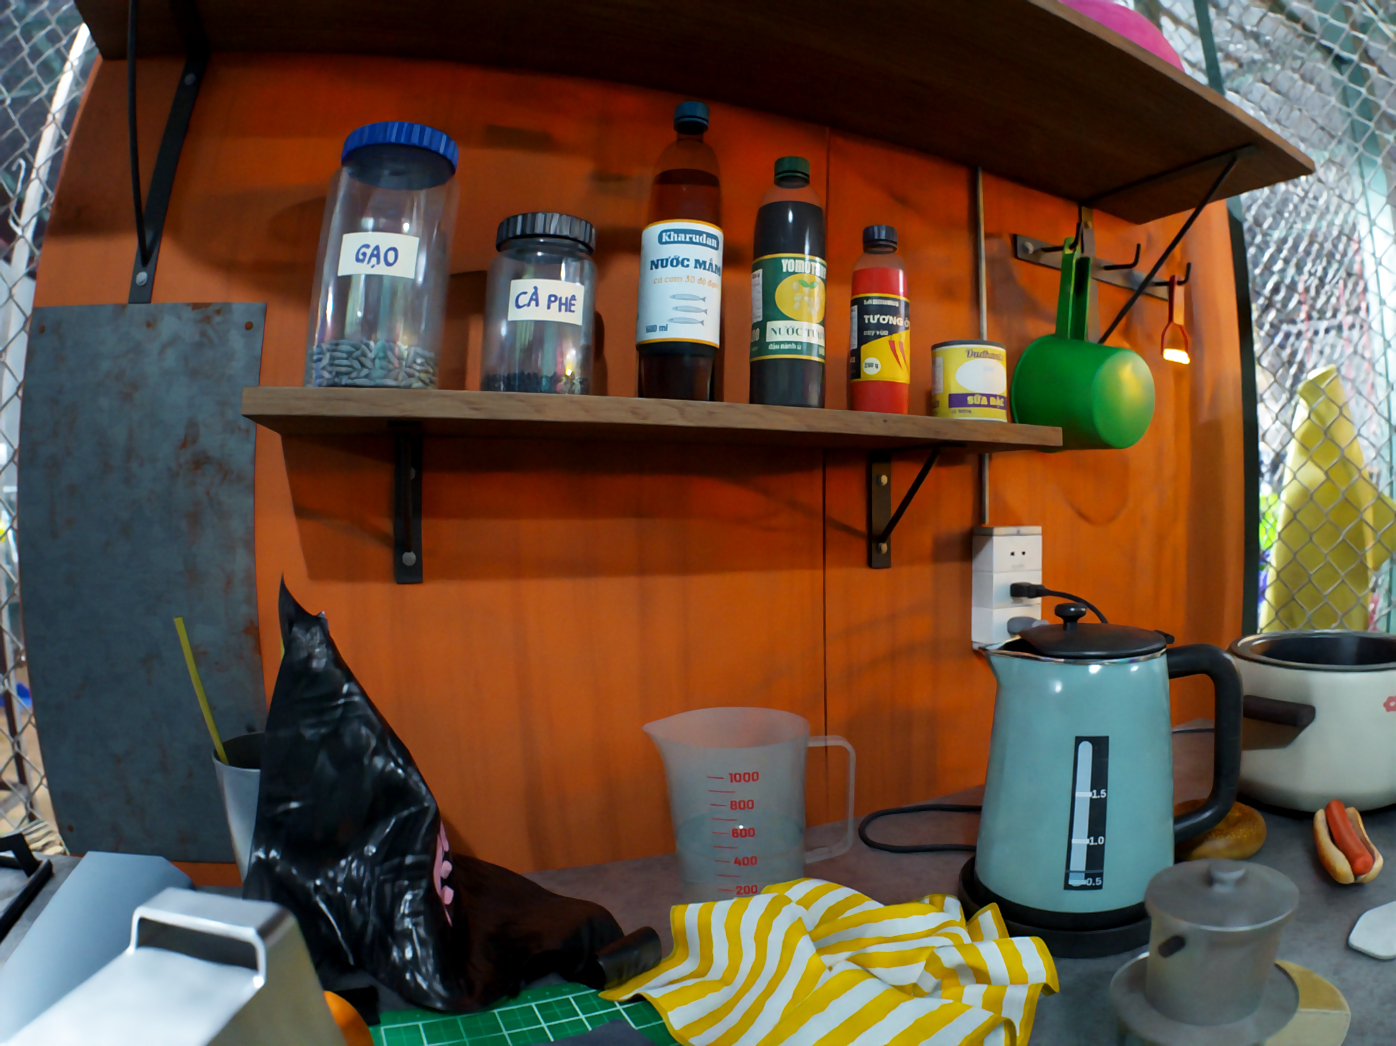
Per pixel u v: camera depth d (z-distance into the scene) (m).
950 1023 0.354
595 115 0.647
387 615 0.554
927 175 0.854
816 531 0.775
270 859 0.362
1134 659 0.501
